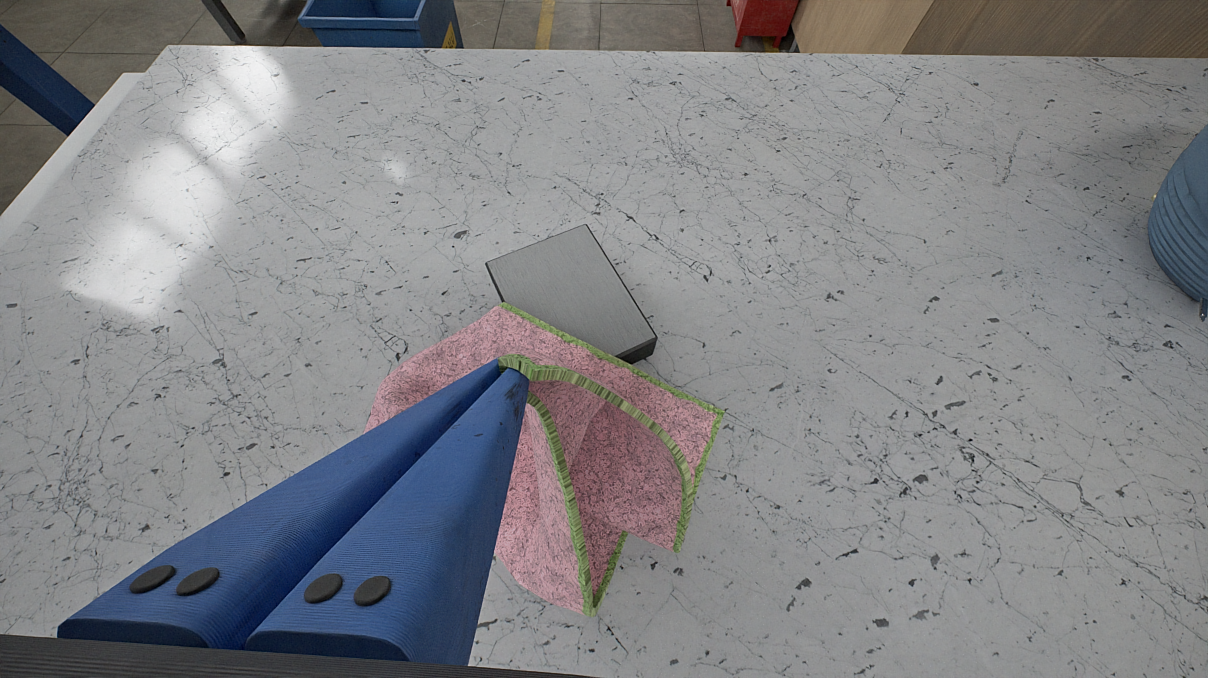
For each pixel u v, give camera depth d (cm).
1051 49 75.3
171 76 47.1
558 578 20.9
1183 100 45.8
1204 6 56.0
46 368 31.2
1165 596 25.0
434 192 39.3
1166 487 27.8
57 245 36.4
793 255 36.2
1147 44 61.9
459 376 28.8
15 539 26.1
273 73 47.4
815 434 29.3
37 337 32.4
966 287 34.8
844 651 23.7
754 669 23.3
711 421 29.2
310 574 5.9
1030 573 25.5
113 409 29.9
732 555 25.9
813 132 43.3
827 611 24.6
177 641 5.3
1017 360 31.8
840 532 26.5
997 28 85.9
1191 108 45.2
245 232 37.1
